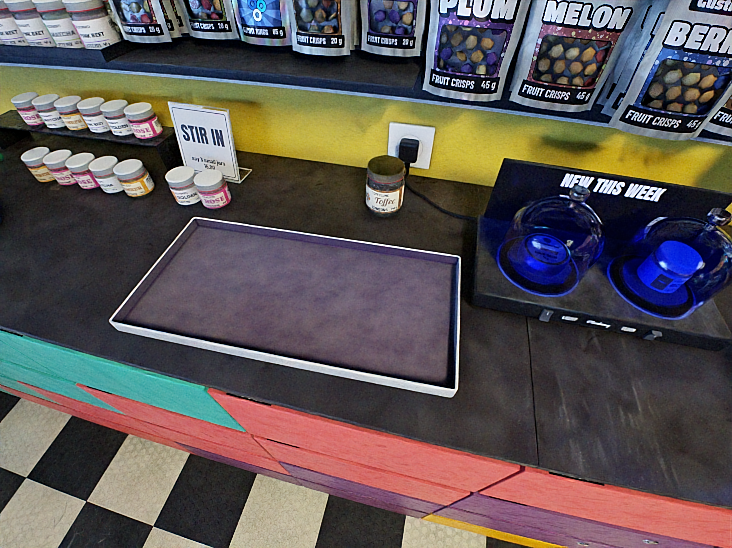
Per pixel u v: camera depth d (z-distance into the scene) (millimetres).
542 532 701
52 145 731
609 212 471
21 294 456
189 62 466
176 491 1232
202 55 486
